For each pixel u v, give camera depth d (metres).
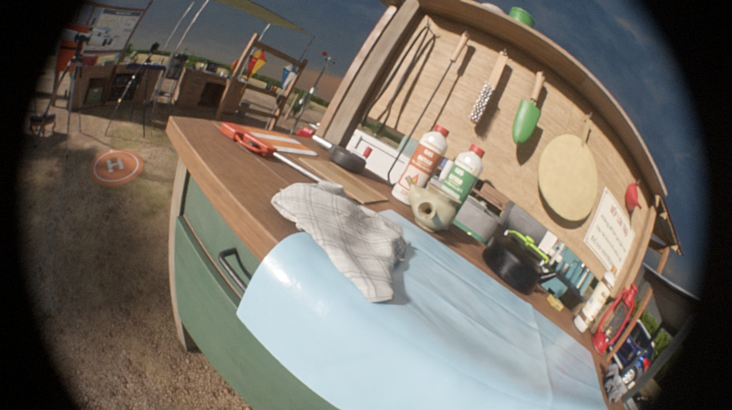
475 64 0.613
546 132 0.544
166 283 0.811
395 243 0.304
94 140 0.880
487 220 1.829
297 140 0.693
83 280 0.279
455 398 0.141
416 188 0.504
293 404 0.304
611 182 0.424
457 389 0.146
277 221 0.251
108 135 1.164
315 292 0.193
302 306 0.190
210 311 0.371
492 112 0.617
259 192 0.287
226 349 0.372
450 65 0.607
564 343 0.280
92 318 0.220
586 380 0.146
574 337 0.330
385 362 0.165
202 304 0.386
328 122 2.260
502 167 0.624
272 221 0.246
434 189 0.471
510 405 0.125
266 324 0.198
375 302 0.201
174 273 0.477
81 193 0.510
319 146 0.768
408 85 0.719
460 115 0.662
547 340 0.271
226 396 0.543
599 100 0.352
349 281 0.210
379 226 0.342
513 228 1.793
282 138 0.615
